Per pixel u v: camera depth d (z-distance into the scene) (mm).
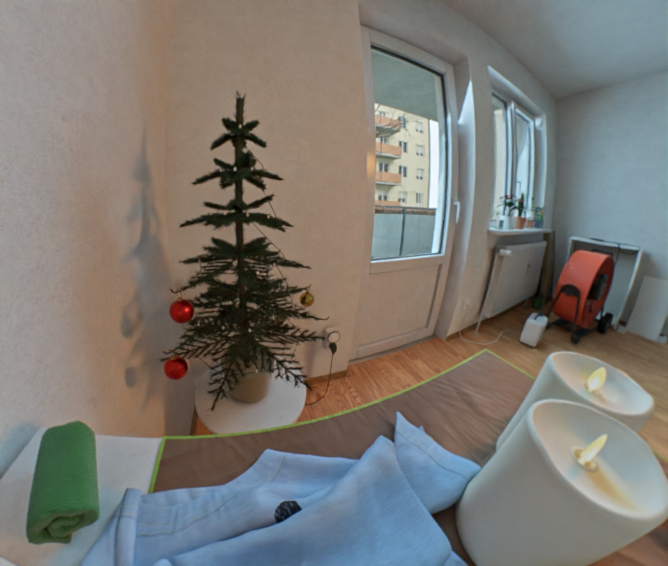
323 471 132
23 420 116
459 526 67
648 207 627
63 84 194
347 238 886
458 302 1185
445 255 1192
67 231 241
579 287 828
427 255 1177
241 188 454
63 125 212
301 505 96
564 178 1328
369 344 1195
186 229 735
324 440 169
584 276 811
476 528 56
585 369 84
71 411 186
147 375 442
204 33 603
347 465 134
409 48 887
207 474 129
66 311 226
